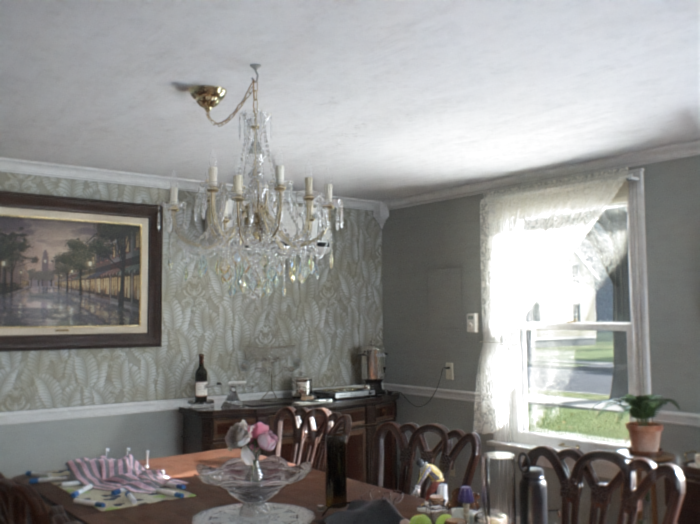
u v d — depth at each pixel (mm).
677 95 3004
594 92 2955
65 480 2985
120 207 4464
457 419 5071
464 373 5036
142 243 4561
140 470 3101
